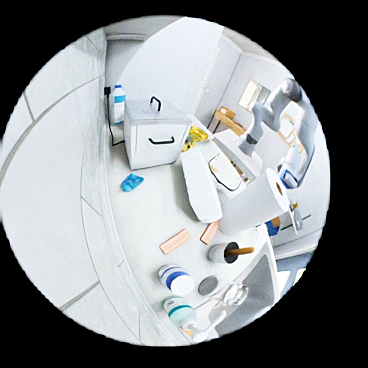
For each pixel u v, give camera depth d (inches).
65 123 2.73
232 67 37.84
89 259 2.70
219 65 37.86
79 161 4.62
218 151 22.55
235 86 48.76
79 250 2.36
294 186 7.31
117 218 11.29
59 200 2.22
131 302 3.48
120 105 17.03
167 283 5.96
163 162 15.90
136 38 6.35
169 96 22.65
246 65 28.37
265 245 11.65
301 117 4.29
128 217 11.65
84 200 4.60
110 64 10.50
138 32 4.26
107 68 11.05
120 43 6.78
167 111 11.11
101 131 14.35
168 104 12.88
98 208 6.82
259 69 22.46
